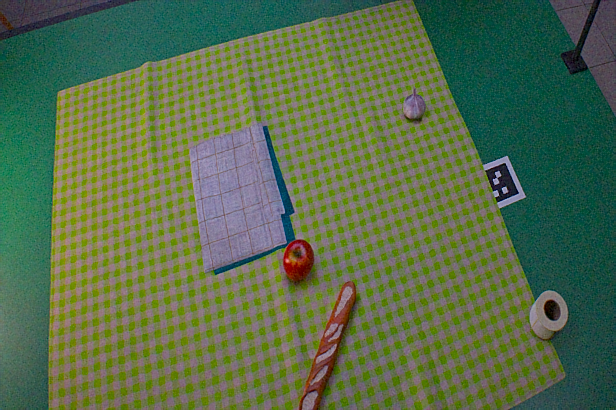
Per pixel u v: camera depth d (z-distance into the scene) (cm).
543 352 103.0
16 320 94.6
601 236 118.2
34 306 96.8
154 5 144.5
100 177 114.4
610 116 137.4
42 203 109.2
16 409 85.7
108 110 124.3
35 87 125.7
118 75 130.3
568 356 102.8
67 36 135.8
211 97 129.3
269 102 130.1
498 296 108.8
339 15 147.9
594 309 108.6
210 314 101.2
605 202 123.1
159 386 92.5
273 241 110.4
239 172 118.0
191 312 101.0
